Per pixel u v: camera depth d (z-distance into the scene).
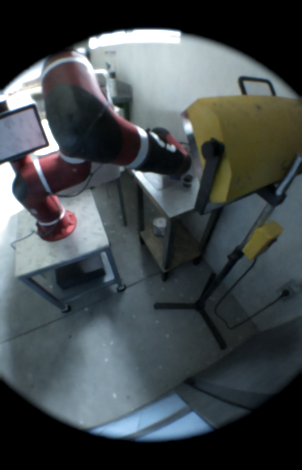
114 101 1.457
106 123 0.265
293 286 0.746
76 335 1.133
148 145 0.367
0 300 1.262
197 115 0.319
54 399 0.893
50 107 0.241
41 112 2.993
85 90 0.242
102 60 1.745
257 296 1.047
